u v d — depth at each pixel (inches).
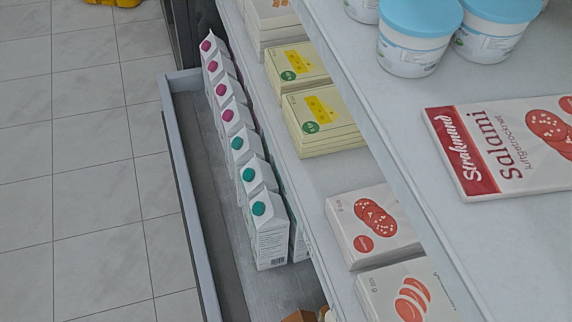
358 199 32.35
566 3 27.70
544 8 26.89
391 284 28.57
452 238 17.74
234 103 46.66
